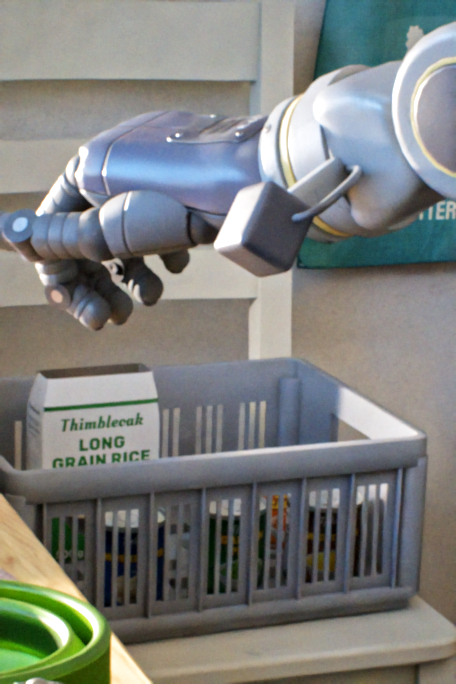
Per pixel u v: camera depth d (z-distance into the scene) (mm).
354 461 1586
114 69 1845
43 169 1831
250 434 1965
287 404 1839
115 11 1829
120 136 775
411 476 1614
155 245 760
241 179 732
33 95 1880
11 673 657
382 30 1956
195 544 1556
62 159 1836
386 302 2096
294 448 1564
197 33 1855
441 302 2123
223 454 1541
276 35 1869
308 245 2004
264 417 1937
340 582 1623
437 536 2209
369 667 1577
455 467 2191
